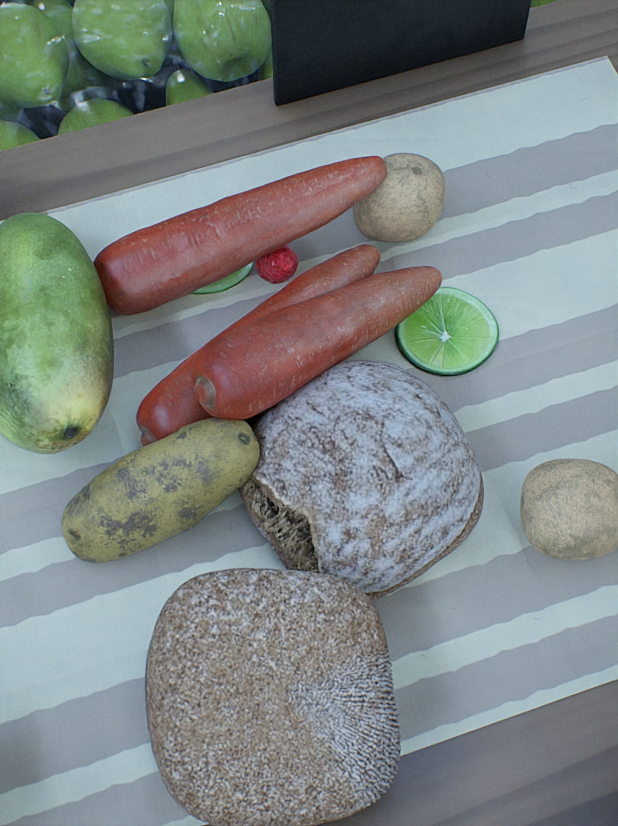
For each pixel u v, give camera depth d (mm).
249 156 743
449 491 603
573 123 753
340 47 734
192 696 538
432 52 764
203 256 663
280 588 562
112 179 737
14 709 602
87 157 744
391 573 597
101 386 622
